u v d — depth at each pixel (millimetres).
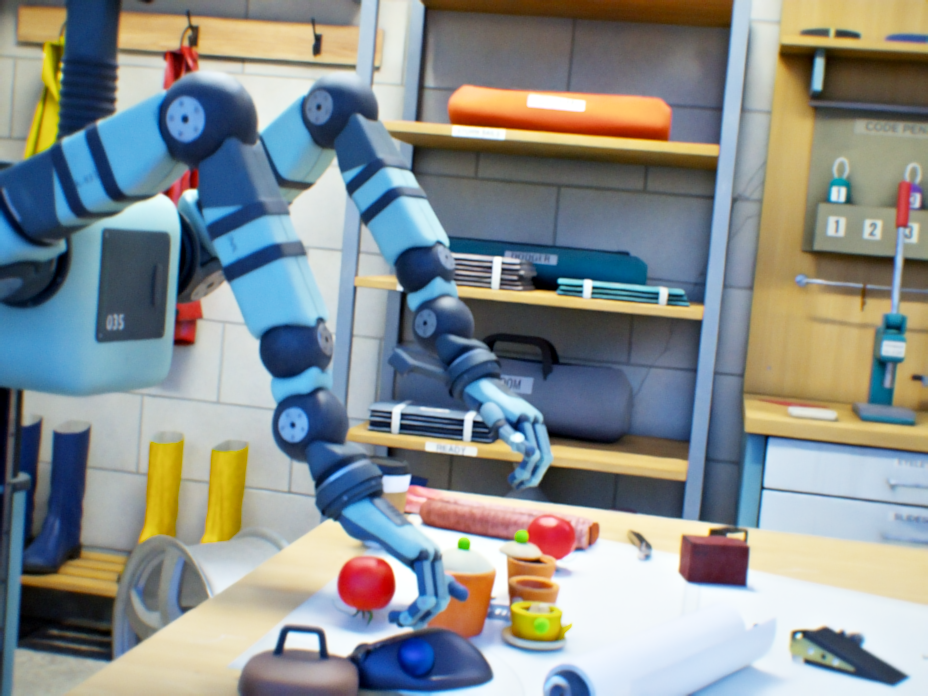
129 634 3231
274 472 3922
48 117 3836
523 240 3758
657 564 1822
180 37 3876
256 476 3932
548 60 3718
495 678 1289
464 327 1573
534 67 3726
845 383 3607
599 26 3689
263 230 1273
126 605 3217
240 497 3815
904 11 3528
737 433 3685
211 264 1771
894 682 1377
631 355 3724
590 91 3703
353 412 3871
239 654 1294
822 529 3104
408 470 1776
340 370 3303
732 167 3113
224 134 1276
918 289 3561
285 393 1282
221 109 1270
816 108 3574
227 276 1288
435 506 1922
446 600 1258
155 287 1636
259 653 1191
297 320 1273
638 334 3717
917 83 3532
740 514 3153
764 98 3623
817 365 3617
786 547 2007
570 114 3259
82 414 4016
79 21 1586
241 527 3949
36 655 3742
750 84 3628
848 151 3565
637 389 3726
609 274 3464
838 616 1631
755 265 3652
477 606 1399
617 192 3705
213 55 3877
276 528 3931
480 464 3815
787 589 1745
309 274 1310
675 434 3715
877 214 3481
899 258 3285
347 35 3791
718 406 3690
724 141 3113
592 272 3467
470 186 3775
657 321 3706
